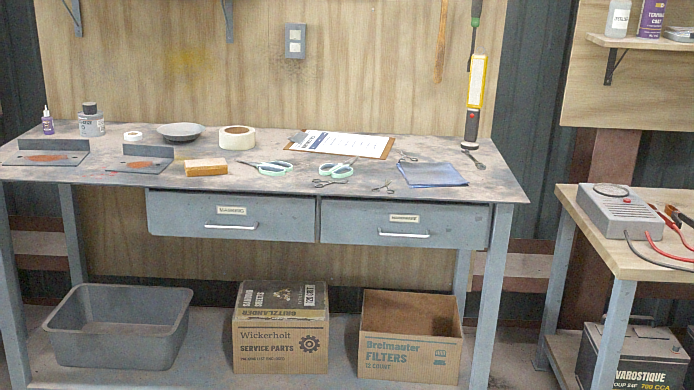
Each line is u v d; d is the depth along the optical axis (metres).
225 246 2.362
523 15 2.253
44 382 1.991
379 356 2.033
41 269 2.443
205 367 2.091
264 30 2.070
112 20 2.070
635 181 2.491
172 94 2.155
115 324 2.290
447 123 2.170
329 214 1.728
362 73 2.114
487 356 1.880
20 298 2.449
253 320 1.997
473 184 1.759
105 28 2.080
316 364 2.066
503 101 2.364
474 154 2.005
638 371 1.987
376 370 2.053
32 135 2.010
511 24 2.261
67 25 2.079
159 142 1.994
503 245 1.746
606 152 2.219
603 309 2.716
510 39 2.281
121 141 1.989
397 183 1.743
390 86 2.128
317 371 2.076
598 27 2.047
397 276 2.391
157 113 2.181
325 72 2.116
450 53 2.083
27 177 1.678
